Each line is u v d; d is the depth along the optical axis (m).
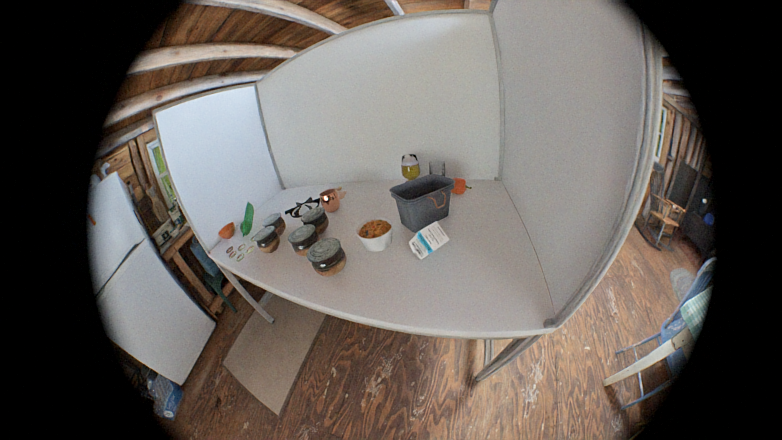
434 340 0.995
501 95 0.657
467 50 0.576
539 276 0.402
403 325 0.370
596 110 0.148
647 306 0.482
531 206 0.519
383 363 0.903
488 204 0.731
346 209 0.850
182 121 0.391
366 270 0.520
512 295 0.380
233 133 0.793
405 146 0.956
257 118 0.954
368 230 0.584
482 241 0.554
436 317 0.375
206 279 1.041
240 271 0.558
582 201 0.245
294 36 0.929
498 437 0.406
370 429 0.553
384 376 0.832
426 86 0.741
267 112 0.960
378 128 0.926
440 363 0.865
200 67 0.483
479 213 0.684
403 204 0.585
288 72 0.768
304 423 0.533
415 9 0.893
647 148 0.062
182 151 0.455
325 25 0.836
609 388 0.290
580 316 0.812
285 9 0.435
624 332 0.502
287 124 1.000
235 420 0.372
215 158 0.704
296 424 0.514
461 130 0.835
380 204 0.843
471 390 0.690
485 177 0.944
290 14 0.495
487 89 0.674
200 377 0.515
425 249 0.475
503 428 0.443
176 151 0.414
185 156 0.485
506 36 0.386
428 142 0.915
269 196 1.209
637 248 0.975
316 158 1.118
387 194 0.923
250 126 0.915
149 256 0.423
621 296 0.730
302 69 0.755
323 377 0.818
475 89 0.692
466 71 0.647
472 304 0.386
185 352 0.521
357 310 0.412
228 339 0.931
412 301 0.419
